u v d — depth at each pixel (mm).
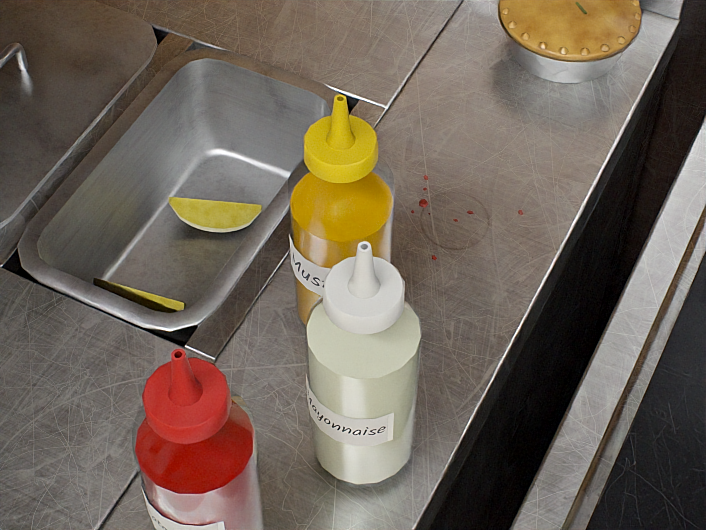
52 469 813
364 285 678
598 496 693
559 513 793
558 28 996
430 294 898
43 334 878
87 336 877
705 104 1144
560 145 986
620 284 1375
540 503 798
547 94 1020
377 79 1031
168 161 1064
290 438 827
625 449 707
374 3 1088
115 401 845
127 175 1013
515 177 965
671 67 1132
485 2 1089
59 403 844
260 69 1034
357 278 676
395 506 797
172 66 1037
